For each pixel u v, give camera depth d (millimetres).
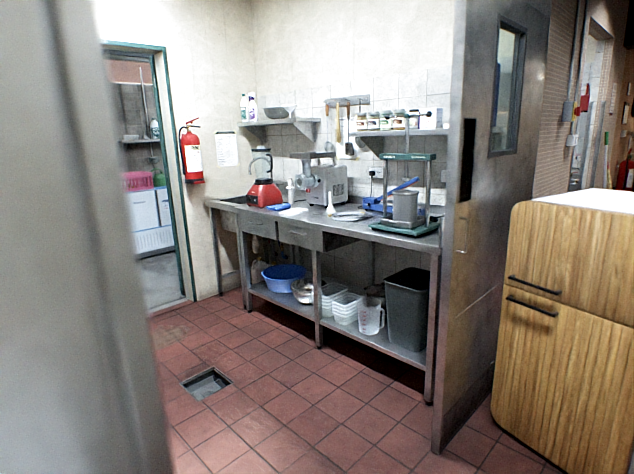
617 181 4200
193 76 3005
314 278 2403
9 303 397
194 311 3156
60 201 415
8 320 398
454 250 1414
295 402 2030
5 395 406
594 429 1392
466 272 1528
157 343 2673
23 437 425
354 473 1586
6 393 407
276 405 2013
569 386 1453
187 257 3237
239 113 3352
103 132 440
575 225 1344
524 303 1536
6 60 363
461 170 1346
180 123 2994
